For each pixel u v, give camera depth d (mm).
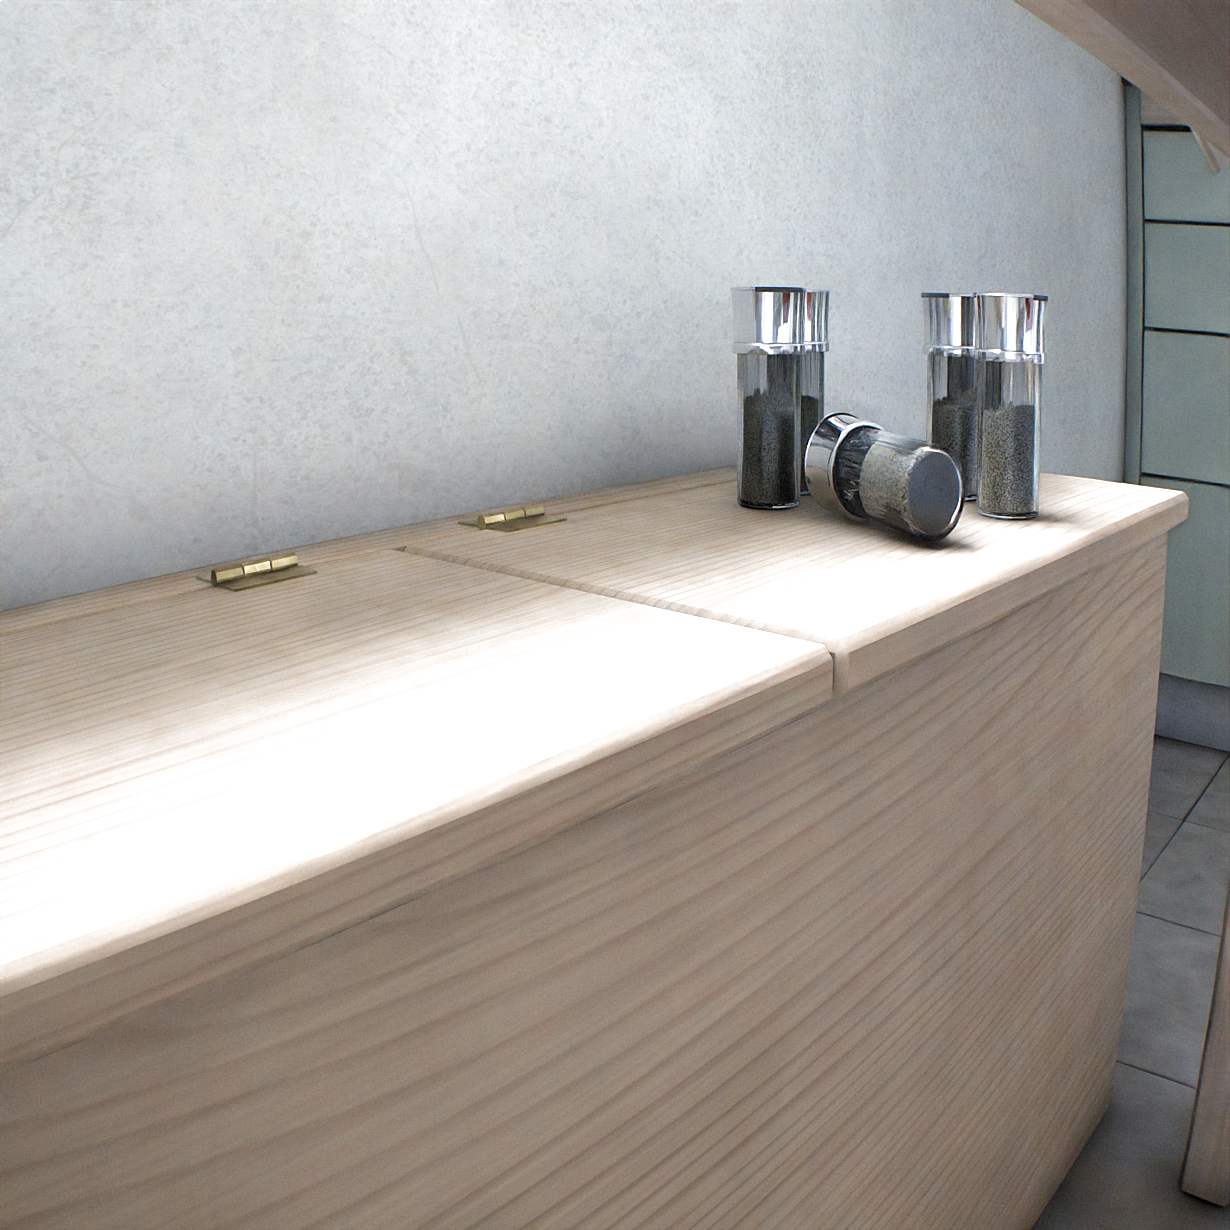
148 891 248
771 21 930
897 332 1135
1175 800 1558
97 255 537
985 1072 666
